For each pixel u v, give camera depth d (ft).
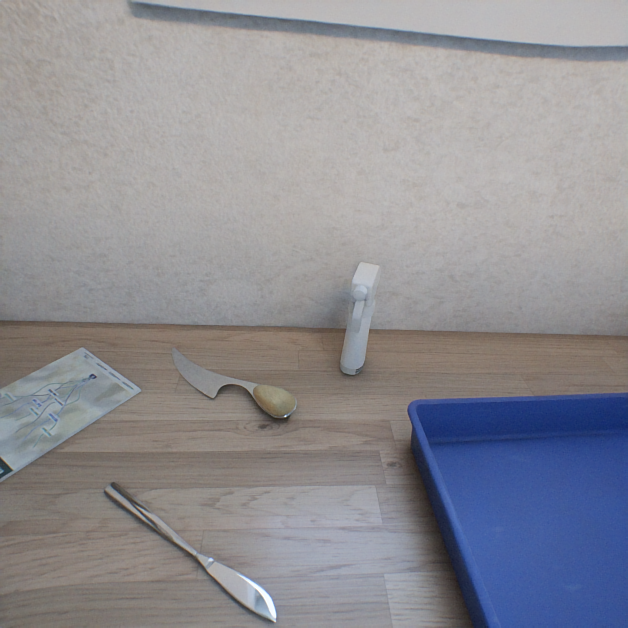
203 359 1.841
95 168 1.597
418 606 1.125
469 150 1.655
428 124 1.588
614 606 1.169
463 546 1.085
